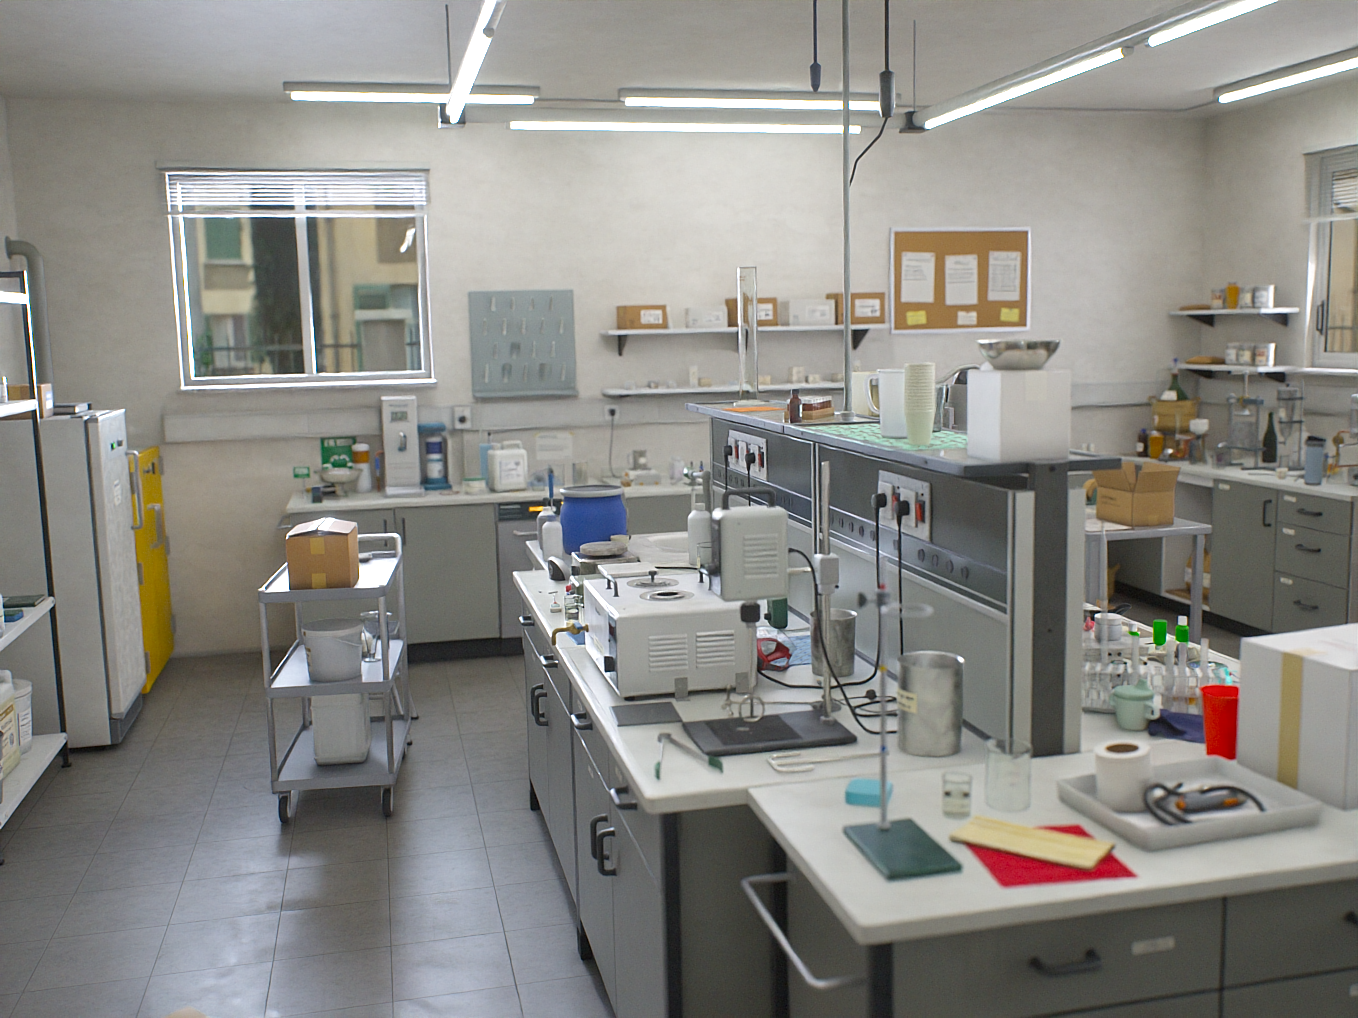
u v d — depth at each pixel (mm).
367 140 7200
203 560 7283
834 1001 2236
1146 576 8033
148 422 7124
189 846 4599
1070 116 8142
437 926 3937
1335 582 6412
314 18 5194
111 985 3623
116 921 4020
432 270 7369
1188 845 2177
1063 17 5468
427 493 7112
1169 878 2051
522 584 4518
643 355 7711
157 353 7090
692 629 3088
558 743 3955
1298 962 2141
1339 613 6397
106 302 6998
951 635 2887
